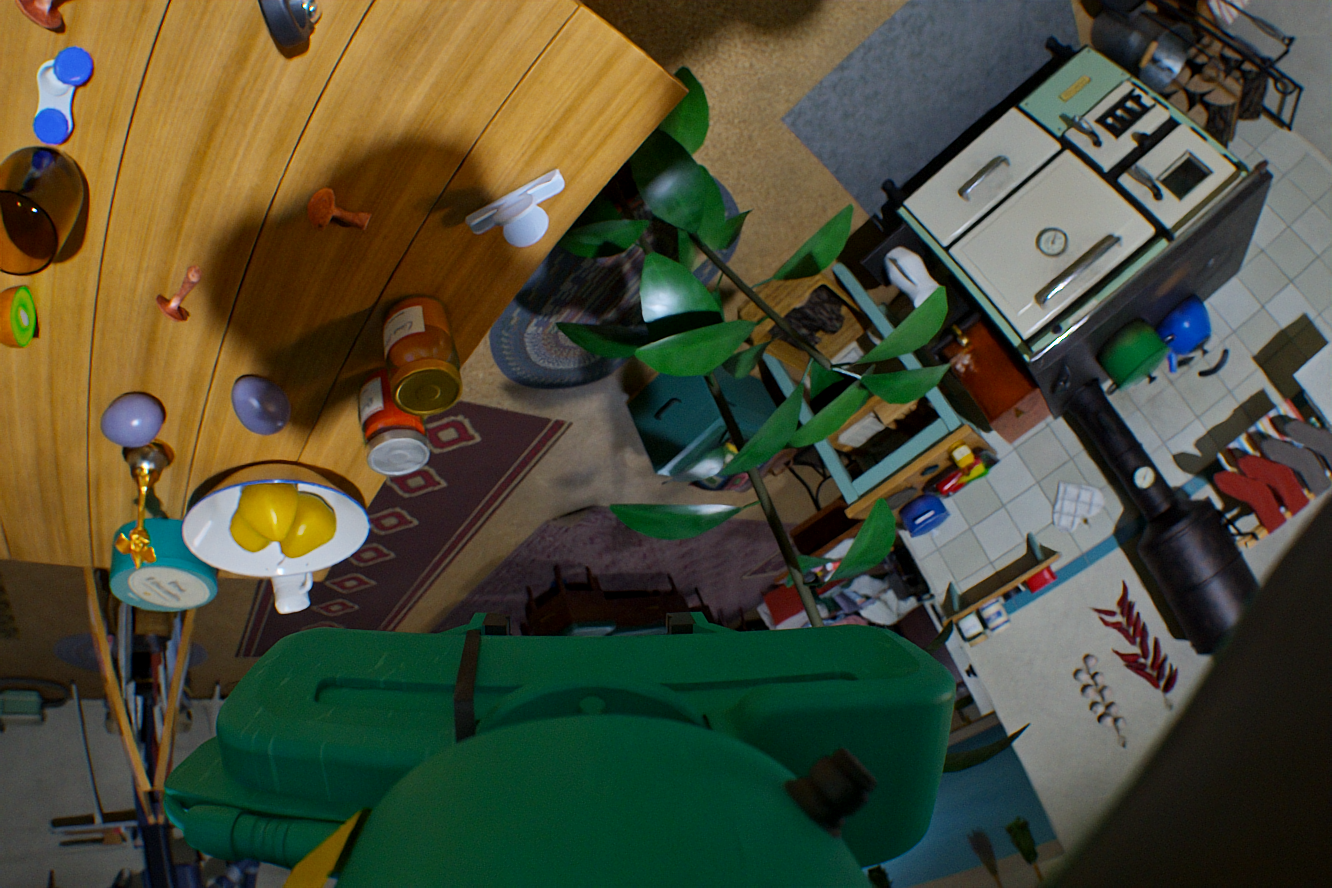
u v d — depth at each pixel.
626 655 0.164
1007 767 3.614
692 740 0.077
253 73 0.321
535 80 0.432
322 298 0.518
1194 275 1.231
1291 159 1.301
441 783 0.066
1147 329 1.275
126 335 0.427
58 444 0.466
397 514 2.208
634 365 2.044
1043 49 1.406
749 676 0.152
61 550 0.585
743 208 1.618
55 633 1.793
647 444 2.064
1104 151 1.225
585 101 0.467
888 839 0.123
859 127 1.493
